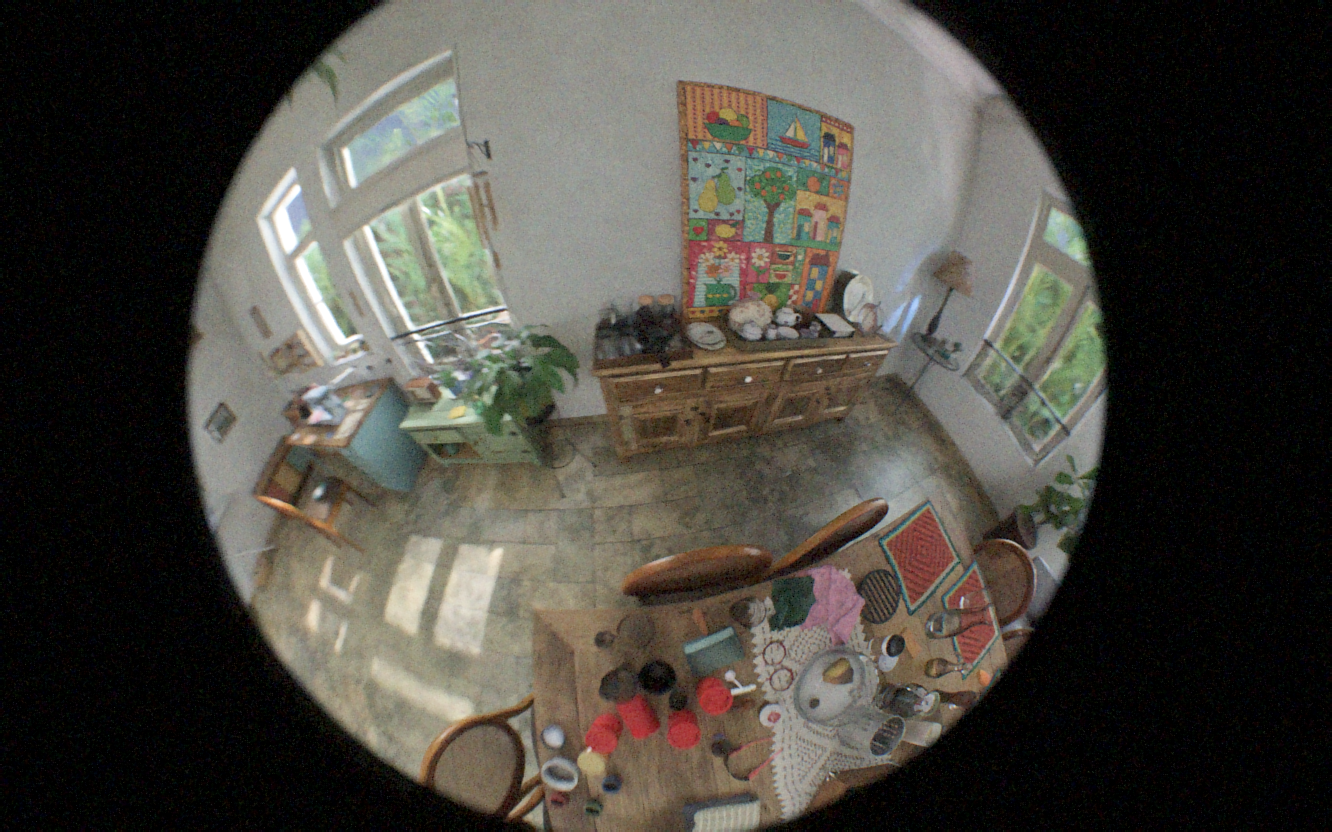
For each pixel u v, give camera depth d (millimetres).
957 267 923
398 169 606
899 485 1287
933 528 477
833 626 379
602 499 1516
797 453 1656
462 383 1587
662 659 372
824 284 1253
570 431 1937
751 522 1335
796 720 206
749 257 1142
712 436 1593
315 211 488
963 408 1247
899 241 1110
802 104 618
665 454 1752
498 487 1560
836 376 1352
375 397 1220
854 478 1424
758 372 1212
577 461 1733
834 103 593
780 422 1586
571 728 241
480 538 1267
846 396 1524
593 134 762
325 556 780
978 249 826
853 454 1572
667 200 1008
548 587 1088
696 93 632
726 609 492
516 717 472
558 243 1089
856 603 384
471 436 1401
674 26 406
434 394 1389
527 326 1050
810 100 612
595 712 286
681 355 1094
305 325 896
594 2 287
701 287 1231
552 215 990
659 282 1299
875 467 1448
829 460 1571
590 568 1187
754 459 1663
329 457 1556
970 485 1034
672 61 540
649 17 369
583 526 1380
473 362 1007
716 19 364
